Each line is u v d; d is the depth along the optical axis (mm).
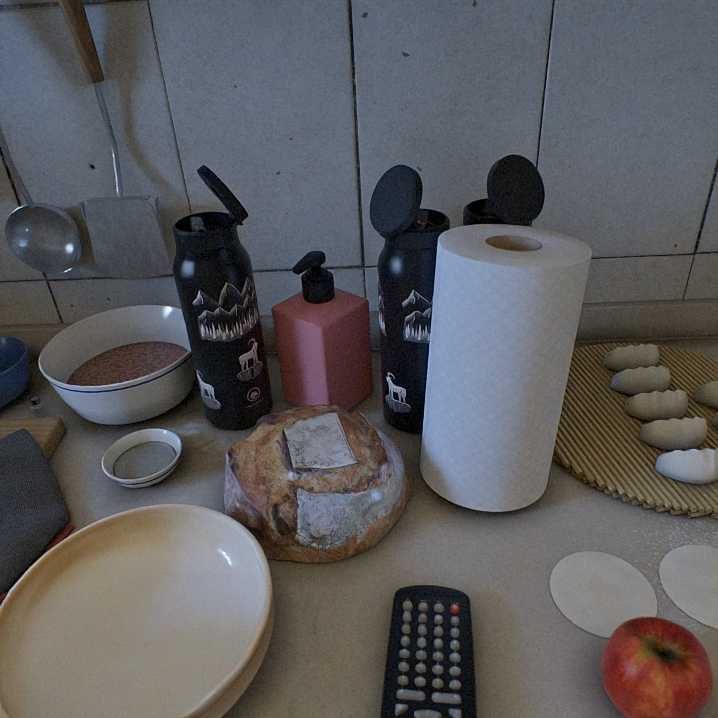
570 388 719
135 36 646
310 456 550
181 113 687
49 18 638
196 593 516
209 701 393
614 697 410
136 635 487
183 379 708
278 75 665
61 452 687
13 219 730
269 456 560
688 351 768
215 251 596
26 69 665
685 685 388
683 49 646
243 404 684
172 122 694
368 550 554
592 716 427
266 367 698
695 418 615
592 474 604
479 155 707
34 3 633
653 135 693
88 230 763
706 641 467
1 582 526
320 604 511
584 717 426
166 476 634
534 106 678
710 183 721
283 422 591
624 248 766
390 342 629
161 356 774
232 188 732
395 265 582
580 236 759
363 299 679
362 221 753
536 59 653
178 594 517
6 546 548
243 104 681
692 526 558
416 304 591
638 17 631
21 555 547
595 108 679
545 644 472
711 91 668
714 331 808
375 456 565
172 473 650
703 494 573
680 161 708
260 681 459
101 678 459
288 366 704
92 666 467
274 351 832
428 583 522
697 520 563
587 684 445
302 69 661
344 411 639
